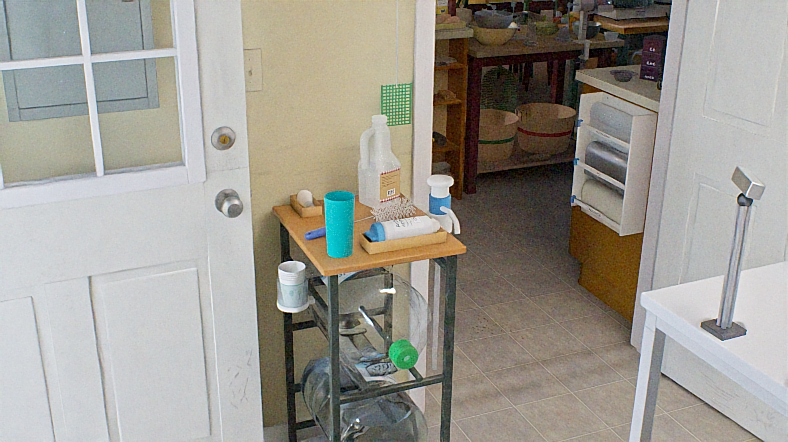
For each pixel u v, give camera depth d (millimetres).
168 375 2347
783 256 2708
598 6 4783
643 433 1955
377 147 2491
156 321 2279
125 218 2150
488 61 4743
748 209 1613
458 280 3989
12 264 2075
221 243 2277
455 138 4824
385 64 2553
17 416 2211
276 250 2627
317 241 2324
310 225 2421
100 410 2298
